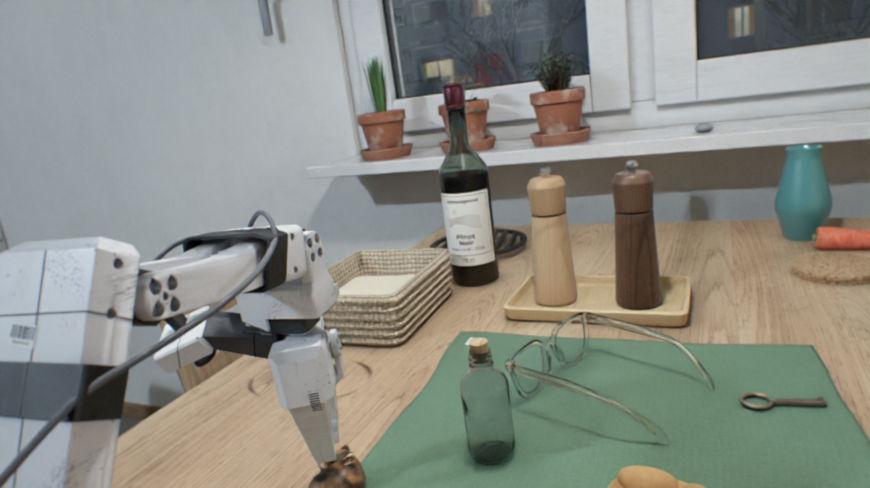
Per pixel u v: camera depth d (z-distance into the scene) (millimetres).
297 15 1492
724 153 1185
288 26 1511
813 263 789
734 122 1153
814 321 654
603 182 1297
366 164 1319
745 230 1010
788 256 862
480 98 1359
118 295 241
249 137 1660
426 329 776
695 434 487
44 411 221
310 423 407
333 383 411
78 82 1876
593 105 1263
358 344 757
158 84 1743
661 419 514
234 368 736
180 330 246
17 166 2120
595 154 1111
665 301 747
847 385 528
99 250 234
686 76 1176
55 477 216
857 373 544
